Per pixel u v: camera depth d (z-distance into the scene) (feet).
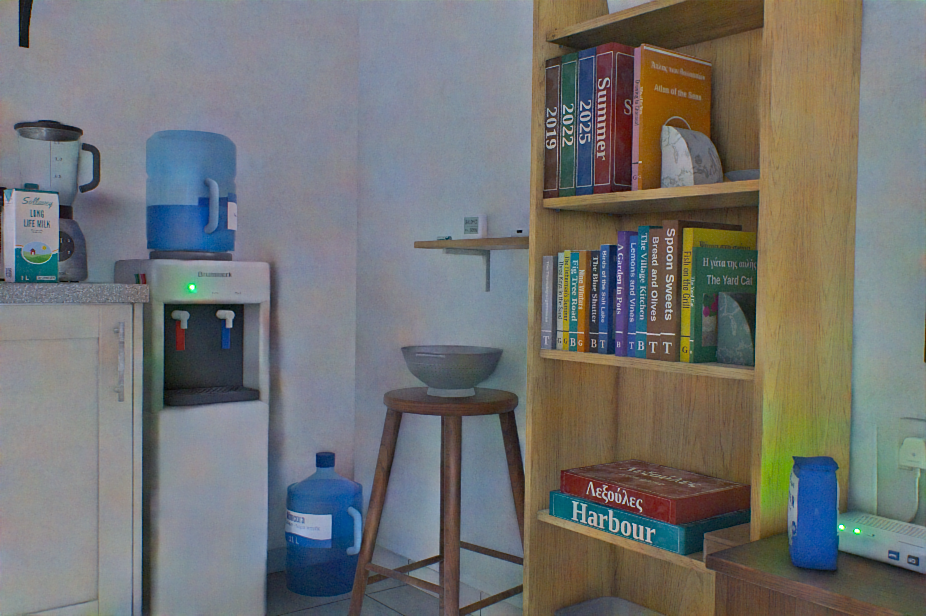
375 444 9.333
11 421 5.905
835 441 5.109
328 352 9.433
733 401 5.801
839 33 4.979
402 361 8.925
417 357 6.648
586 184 5.725
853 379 5.229
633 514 5.441
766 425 4.676
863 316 5.178
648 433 6.362
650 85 5.400
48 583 6.084
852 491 5.239
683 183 5.354
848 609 3.734
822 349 4.988
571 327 5.863
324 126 9.307
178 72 8.339
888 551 4.138
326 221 9.361
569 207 5.997
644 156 5.390
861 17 5.118
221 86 8.601
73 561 6.179
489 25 7.814
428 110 8.540
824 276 4.974
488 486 7.879
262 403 7.644
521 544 7.541
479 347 7.248
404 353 6.789
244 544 7.578
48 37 7.636
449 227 8.294
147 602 7.194
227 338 7.670
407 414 8.863
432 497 8.543
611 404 6.547
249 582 7.619
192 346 7.599
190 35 8.396
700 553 5.204
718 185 4.936
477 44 7.947
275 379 9.065
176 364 7.519
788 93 4.692
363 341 9.503
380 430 9.255
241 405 7.525
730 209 5.806
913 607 3.628
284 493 9.174
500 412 6.601
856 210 5.161
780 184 4.676
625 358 5.480
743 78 5.721
